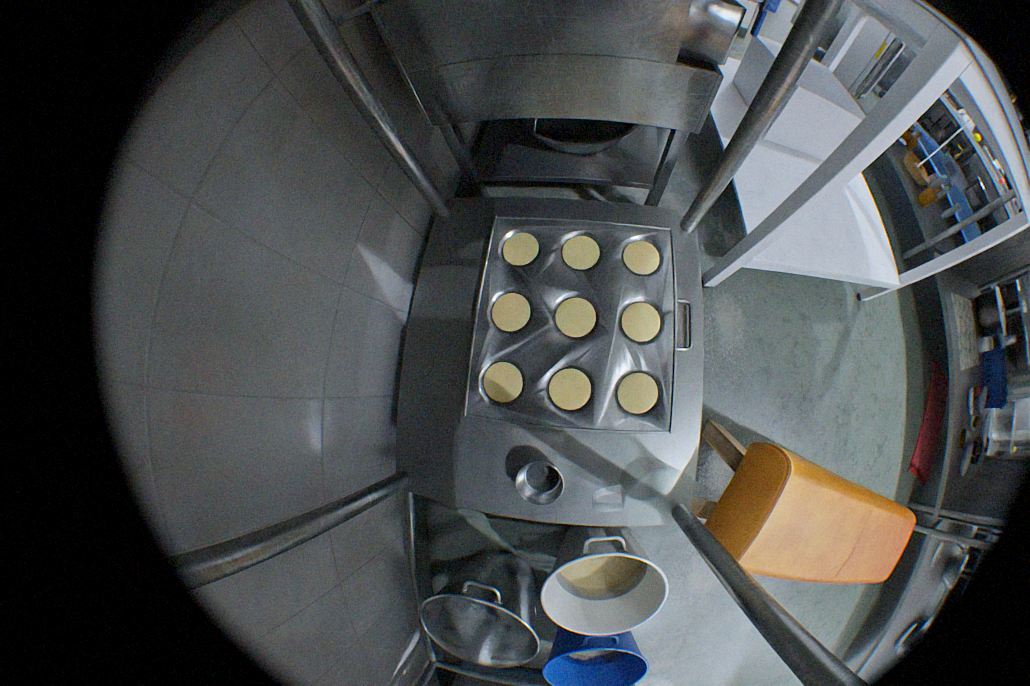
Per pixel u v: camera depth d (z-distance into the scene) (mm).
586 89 395
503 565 503
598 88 391
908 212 937
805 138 620
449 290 562
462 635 334
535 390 489
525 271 550
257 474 162
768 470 366
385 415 496
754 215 601
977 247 217
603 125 729
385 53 321
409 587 415
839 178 263
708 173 913
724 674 334
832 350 727
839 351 725
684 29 258
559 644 344
